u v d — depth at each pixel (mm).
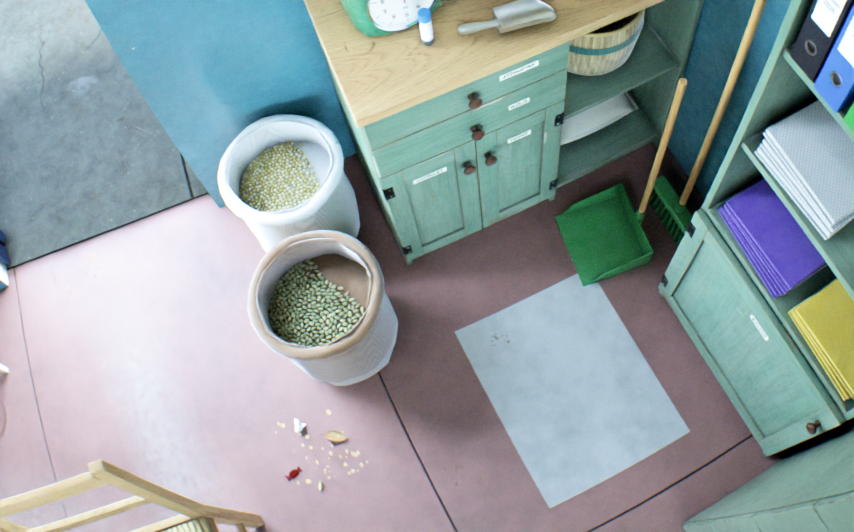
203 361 1915
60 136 2428
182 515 1263
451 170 1824
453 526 1625
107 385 1831
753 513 1097
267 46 1873
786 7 1564
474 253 2169
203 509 1273
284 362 1930
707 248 1634
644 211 2110
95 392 1810
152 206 2256
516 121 1786
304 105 2109
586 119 2247
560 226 2220
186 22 1683
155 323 1984
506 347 1971
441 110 1600
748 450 1722
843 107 1067
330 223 1953
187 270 2111
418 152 1678
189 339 1958
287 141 2077
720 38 1871
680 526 1592
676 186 2298
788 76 1256
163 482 1648
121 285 2060
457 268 2137
